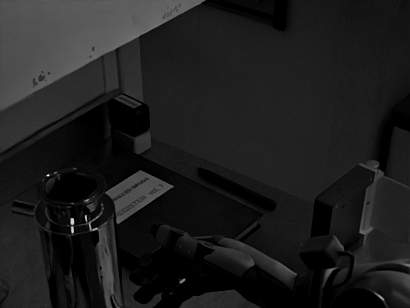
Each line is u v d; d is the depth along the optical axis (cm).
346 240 93.2
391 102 216.4
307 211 100.7
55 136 103.5
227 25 226.3
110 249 73.5
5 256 92.7
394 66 207.0
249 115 240.5
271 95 231.1
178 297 71.9
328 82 216.9
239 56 230.0
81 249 71.2
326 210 84.6
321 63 214.8
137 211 96.9
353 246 93.7
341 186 86.5
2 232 96.1
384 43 191.6
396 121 209.3
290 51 218.6
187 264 70.3
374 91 200.6
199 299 87.8
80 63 65.1
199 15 230.3
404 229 92.8
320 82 218.4
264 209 100.9
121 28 67.7
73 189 73.9
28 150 100.3
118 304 78.7
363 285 51.8
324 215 85.2
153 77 255.6
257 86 232.3
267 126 238.7
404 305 49.6
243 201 102.1
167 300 71.7
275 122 236.0
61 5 60.7
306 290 59.8
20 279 89.7
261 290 62.2
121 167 104.2
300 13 209.9
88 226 70.7
